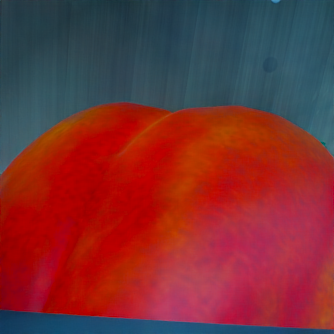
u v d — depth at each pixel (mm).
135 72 137
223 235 81
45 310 83
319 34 147
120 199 87
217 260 80
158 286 77
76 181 93
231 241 81
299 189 90
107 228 84
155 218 82
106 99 138
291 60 149
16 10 120
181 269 78
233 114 98
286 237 86
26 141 137
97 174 93
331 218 92
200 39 138
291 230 86
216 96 147
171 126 97
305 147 97
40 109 134
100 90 136
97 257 82
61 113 136
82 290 80
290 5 140
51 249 87
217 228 82
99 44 130
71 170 95
